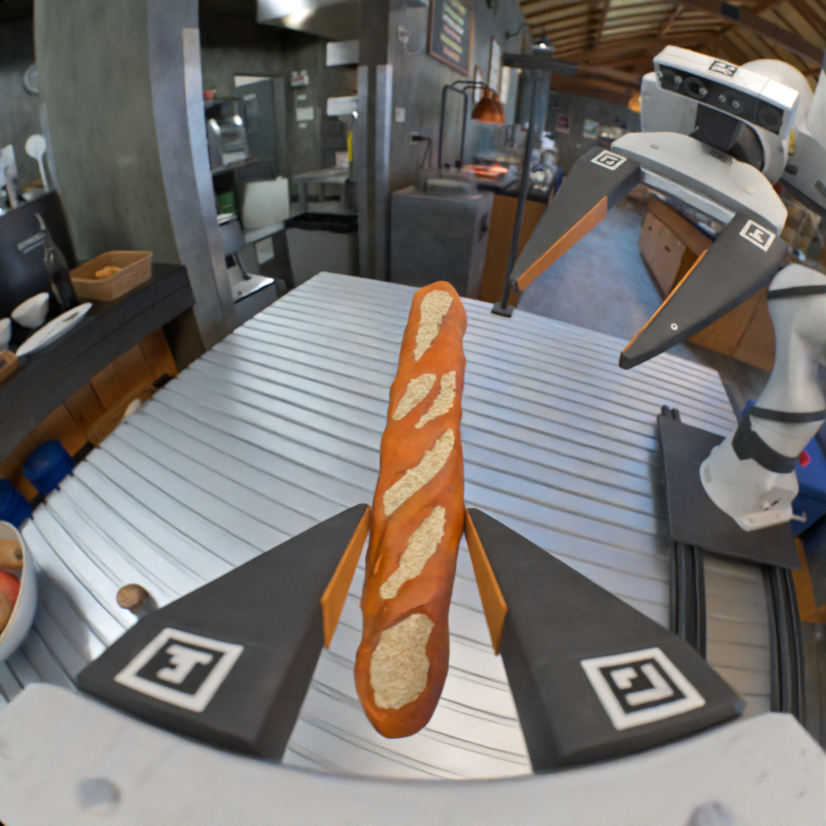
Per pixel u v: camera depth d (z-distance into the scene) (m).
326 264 2.214
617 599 0.082
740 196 0.151
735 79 0.110
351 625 0.414
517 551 0.117
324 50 3.701
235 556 0.467
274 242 2.527
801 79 0.135
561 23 3.768
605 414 0.728
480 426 0.685
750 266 0.141
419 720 0.111
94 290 0.632
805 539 1.065
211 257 0.888
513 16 2.862
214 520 0.505
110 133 0.591
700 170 0.166
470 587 0.460
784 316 0.360
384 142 1.539
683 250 2.612
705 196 0.168
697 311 0.148
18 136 1.406
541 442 0.661
